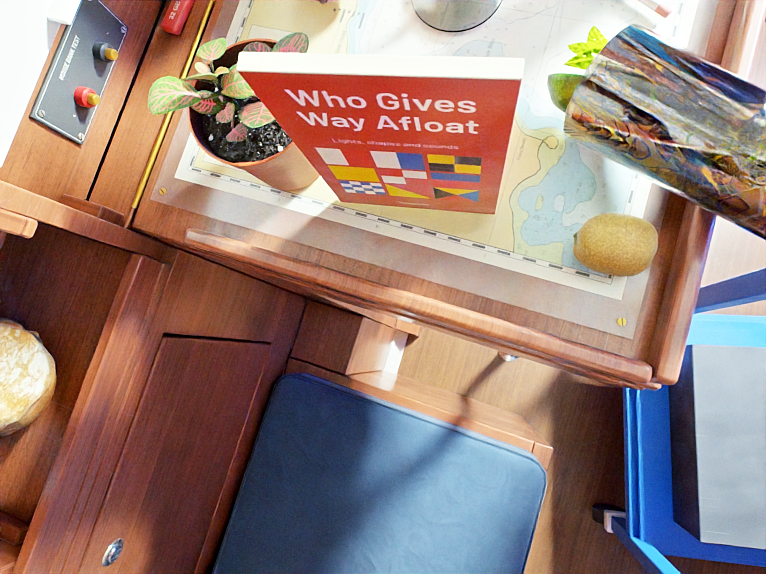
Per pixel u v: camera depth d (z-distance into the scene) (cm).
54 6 30.5
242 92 27.9
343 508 67.4
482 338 36.9
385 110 22.5
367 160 28.9
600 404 108.3
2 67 28.9
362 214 38.2
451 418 73.4
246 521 70.0
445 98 20.7
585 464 106.9
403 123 23.5
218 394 59.5
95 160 42.5
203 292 50.0
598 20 37.5
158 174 42.0
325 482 68.5
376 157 28.2
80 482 40.3
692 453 76.9
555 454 108.2
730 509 73.5
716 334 86.8
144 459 48.2
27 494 41.4
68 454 38.2
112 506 45.4
